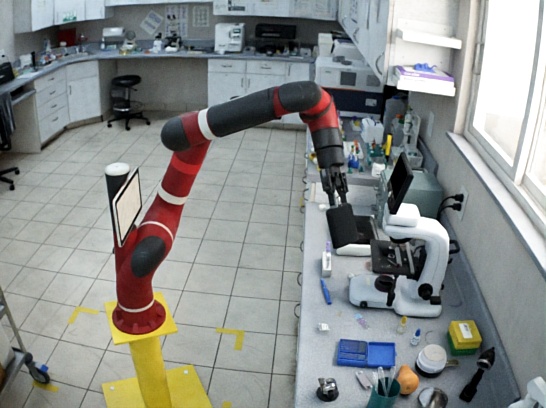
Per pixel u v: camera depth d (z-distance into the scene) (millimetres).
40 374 1912
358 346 1325
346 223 1244
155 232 1453
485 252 1443
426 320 1450
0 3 4045
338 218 1229
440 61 1886
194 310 2593
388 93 3365
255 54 5123
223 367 2208
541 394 719
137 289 1463
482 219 1499
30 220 3370
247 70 5109
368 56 2437
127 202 1373
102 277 2802
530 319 1050
